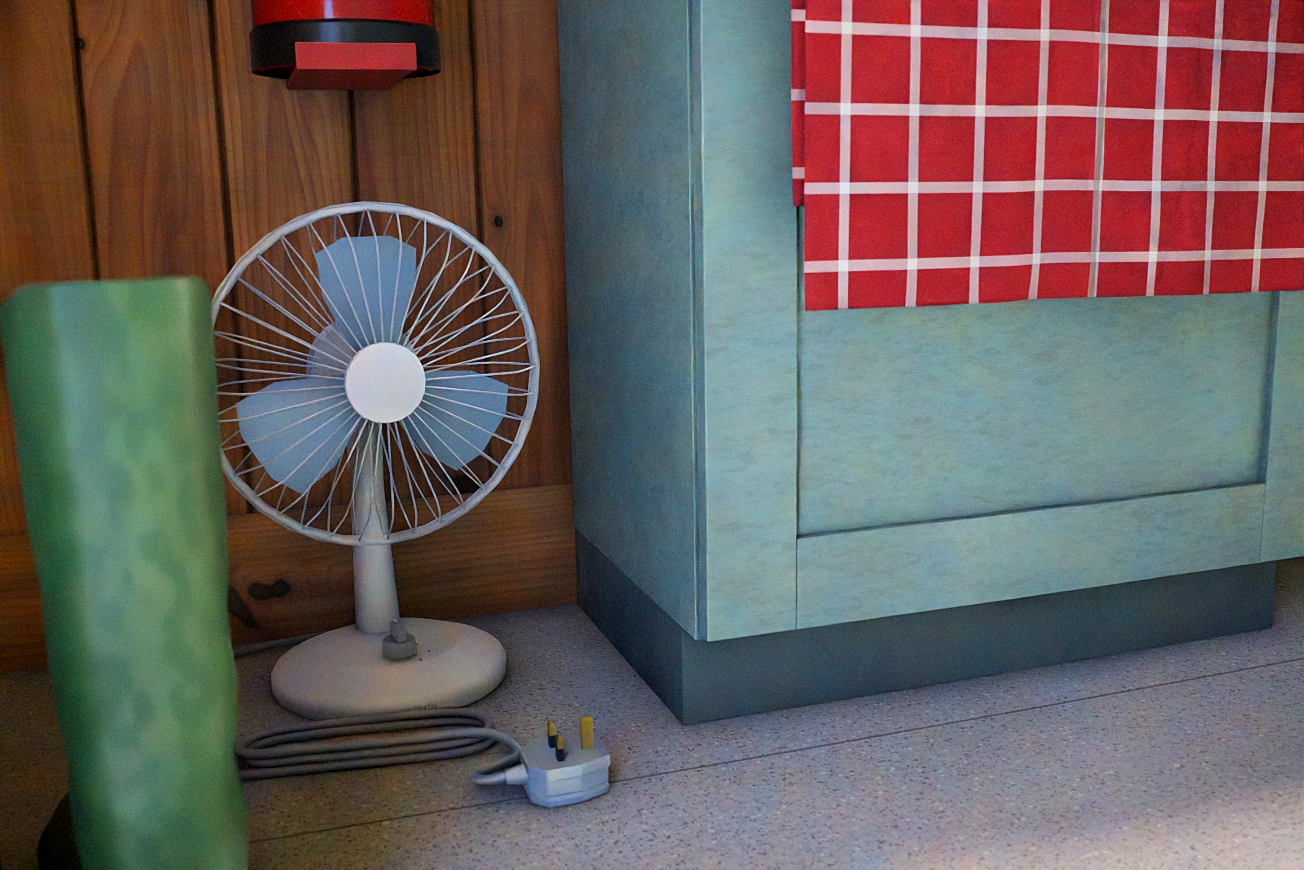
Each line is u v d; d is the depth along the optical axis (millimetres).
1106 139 860
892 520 934
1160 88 867
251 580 1142
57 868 711
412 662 1005
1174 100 870
